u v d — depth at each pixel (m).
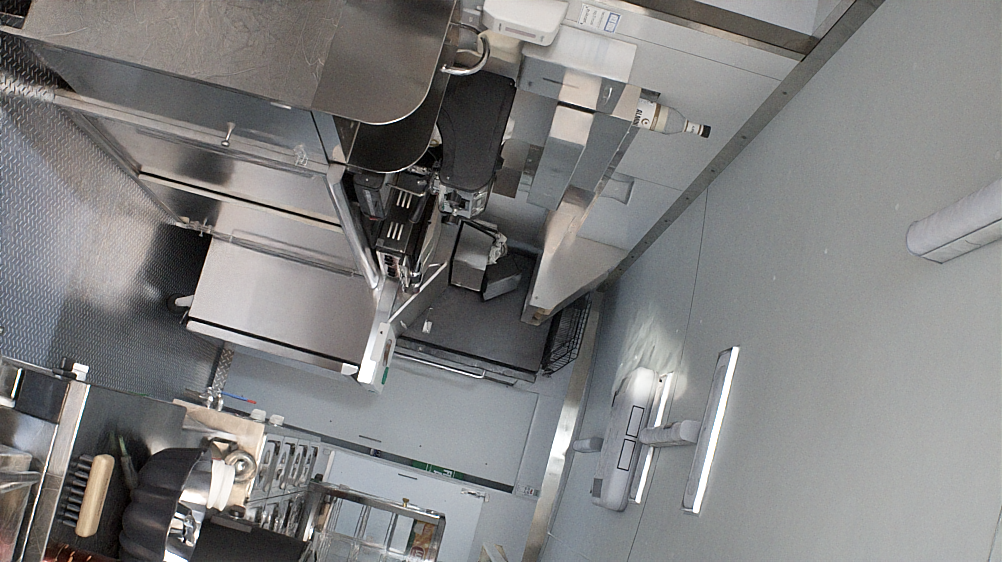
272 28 2.677
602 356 5.999
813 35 2.645
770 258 2.913
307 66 2.667
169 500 1.716
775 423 2.506
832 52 2.606
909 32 2.116
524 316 5.566
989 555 1.338
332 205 3.752
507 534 6.282
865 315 2.087
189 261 5.247
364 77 2.669
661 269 4.623
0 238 3.079
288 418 6.377
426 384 6.443
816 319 2.397
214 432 2.448
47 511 1.401
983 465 1.438
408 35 2.690
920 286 1.842
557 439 6.372
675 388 3.803
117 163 3.875
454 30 3.057
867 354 2.024
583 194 4.067
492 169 3.203
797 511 2.166
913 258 1.903
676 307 4.132
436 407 6.427
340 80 2.665
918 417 1.710
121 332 4.475
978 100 1.738
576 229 5.085
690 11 2.665
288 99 2.653
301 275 4.993
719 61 2.857
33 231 3.308
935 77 1.948
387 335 5.013
